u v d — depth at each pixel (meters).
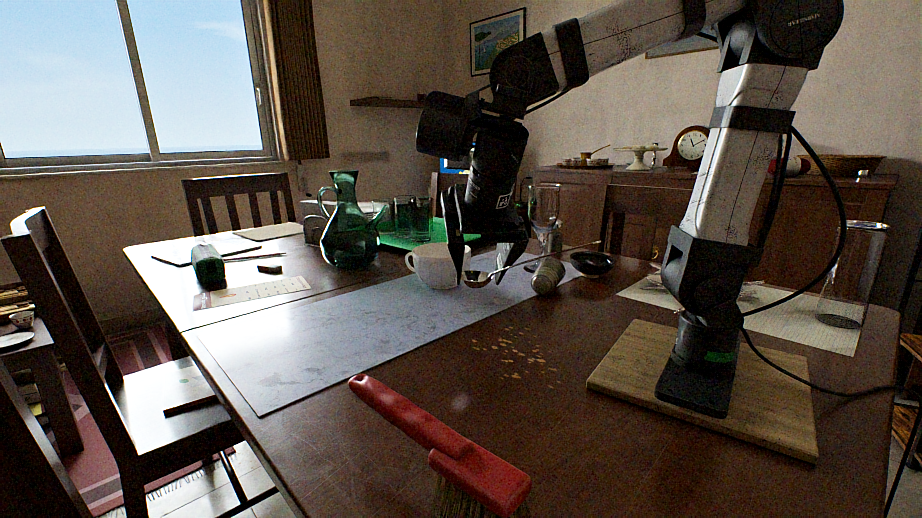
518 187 3.369
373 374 0.540
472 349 0.599
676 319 0.681
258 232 1.378
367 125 3.291
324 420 0.454
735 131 0.417
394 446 0.413
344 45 3.039
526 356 0.577
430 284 0.830
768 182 1.777
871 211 1.576
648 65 2.470
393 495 0.356
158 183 2.440
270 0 2.584
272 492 1.048
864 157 1.721
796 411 0.434
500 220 0.513
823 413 0.448
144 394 1.035
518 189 3.373
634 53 0.418
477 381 0.520
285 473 0.383
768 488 0.356
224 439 0.942
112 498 1.282
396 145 3.512
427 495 0.356
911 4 1.701
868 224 0.625
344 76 3.085
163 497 1.290
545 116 3.050
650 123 2.531
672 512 0.335
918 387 1.658
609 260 0.900
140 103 2.359
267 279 0.921
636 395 0.467
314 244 1.199
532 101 0.446
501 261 0.556
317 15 2.869
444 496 0.321
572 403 0.474
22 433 0.376
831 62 1.905
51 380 1.388
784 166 0.408
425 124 0.458
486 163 0.467
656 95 2.473
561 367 0.547
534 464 0.387
